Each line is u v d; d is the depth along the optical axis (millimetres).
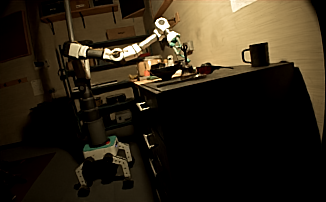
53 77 2986
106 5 2786
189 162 523
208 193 563
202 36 1257
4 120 2831
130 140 2360
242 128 559
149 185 1339
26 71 2841
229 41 970
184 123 500
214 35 1104
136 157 1847
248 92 544
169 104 479
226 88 520
